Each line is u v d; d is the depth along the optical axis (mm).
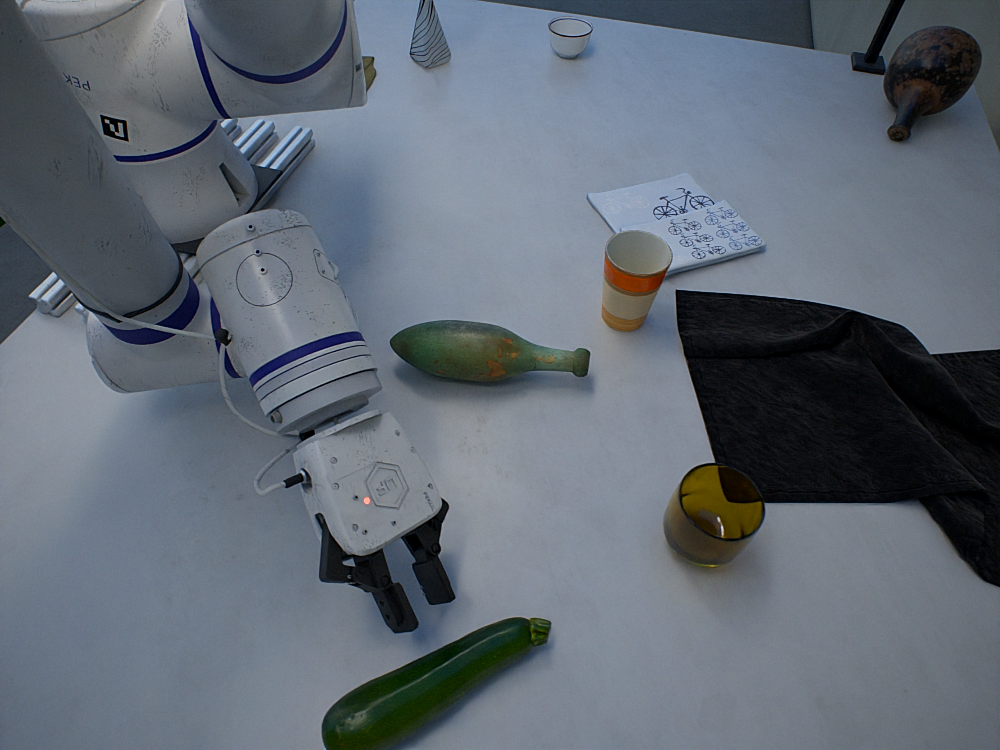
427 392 723
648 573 597
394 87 1144
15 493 634
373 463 504
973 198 974
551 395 724
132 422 690
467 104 1112
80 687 526
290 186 957
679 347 772
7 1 334
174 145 746
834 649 557
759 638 562
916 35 1050
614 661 548
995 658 553
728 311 805
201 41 662
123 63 658
